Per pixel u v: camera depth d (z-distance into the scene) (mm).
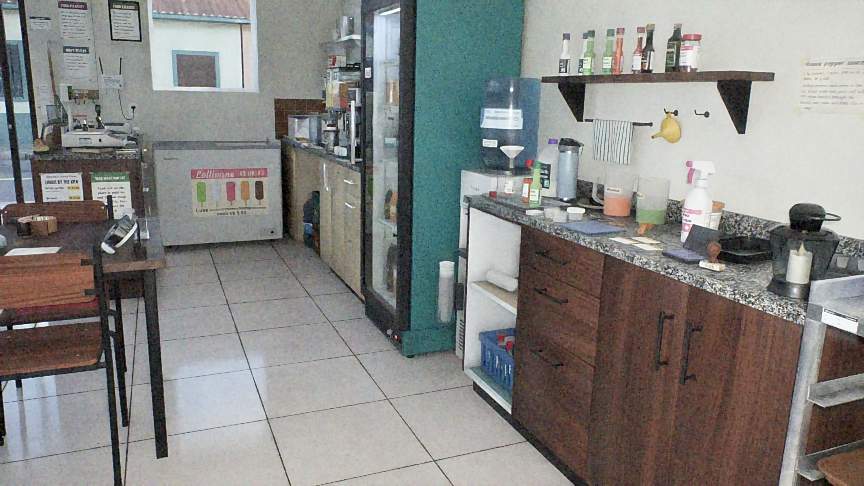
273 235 5637
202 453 2361
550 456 2354
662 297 1691
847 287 1118
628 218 2274
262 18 5793
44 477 2193
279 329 3613
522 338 2377
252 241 5716
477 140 3115
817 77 1763
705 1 2105
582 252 2003
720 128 2081
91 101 5409
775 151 1901
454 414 2697
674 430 1681
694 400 1610
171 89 5690
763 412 1423
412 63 2920
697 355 1591
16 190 5341
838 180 1730
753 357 1438
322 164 4581
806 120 1804
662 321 1647
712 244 1582
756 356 1431
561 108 2889
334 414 2672
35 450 2354
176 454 2351
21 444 2391
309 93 6094
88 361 2054
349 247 4050
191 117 5737
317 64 6066
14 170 5306
